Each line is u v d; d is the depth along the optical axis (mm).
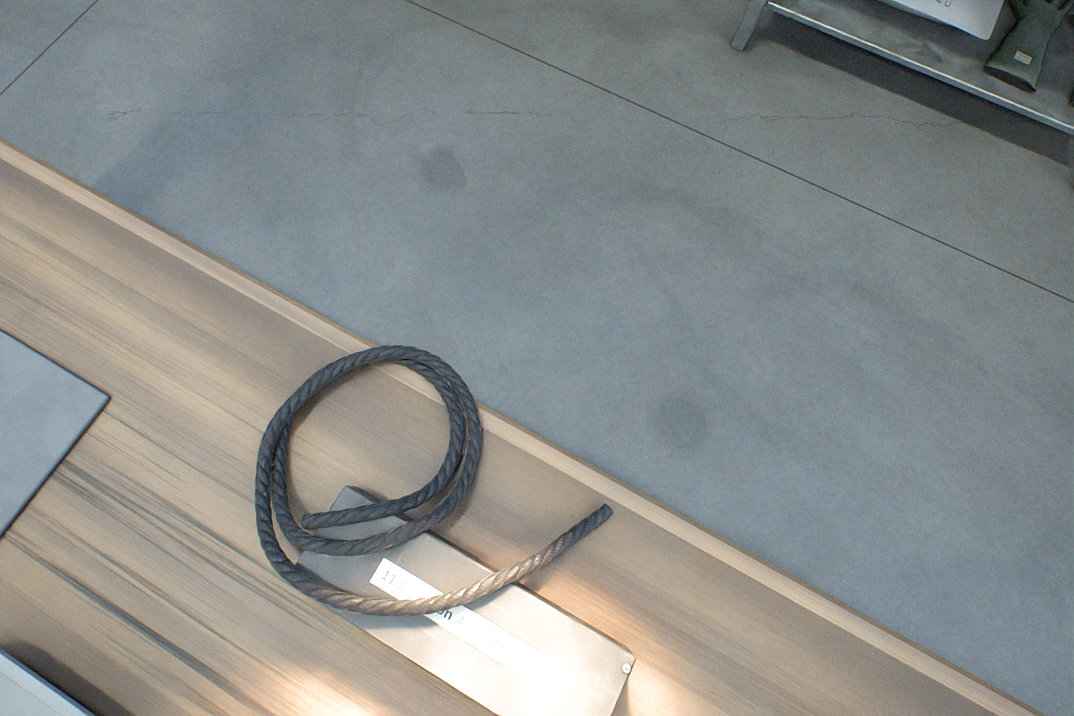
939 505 1271
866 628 372
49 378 408
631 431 1310
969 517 1264
